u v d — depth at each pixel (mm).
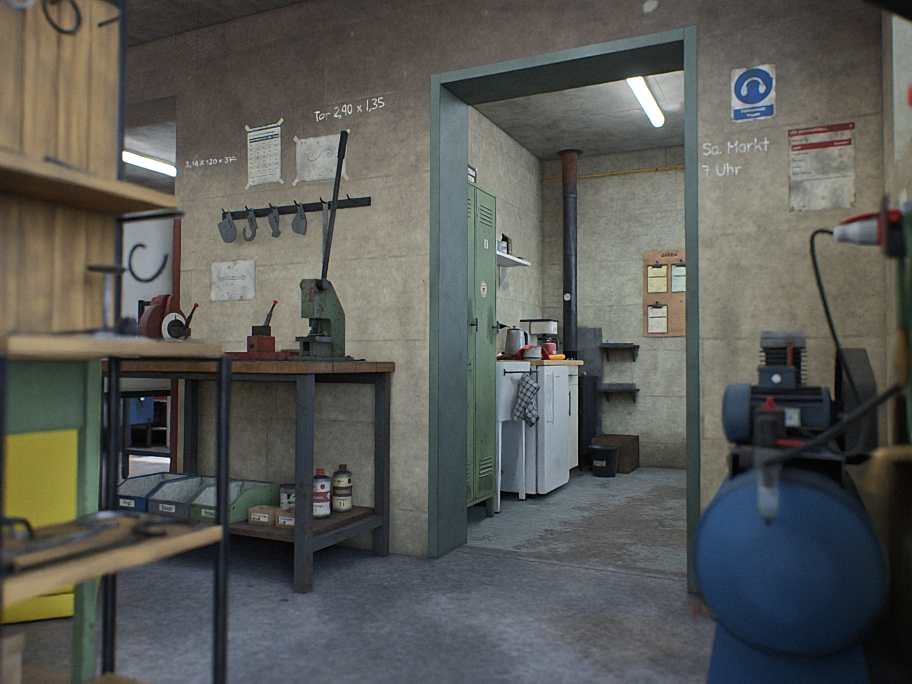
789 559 1560
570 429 5103
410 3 3276
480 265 3829
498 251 4869
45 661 2053
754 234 2619
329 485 3016
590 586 2758
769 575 1575
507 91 3283
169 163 6403
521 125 5384
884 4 1325
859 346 2464
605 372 6060
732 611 1643
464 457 3389
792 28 2585
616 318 6034
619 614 2454
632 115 5154
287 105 3563
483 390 3849
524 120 5272
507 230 5580
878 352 2439
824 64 2537
